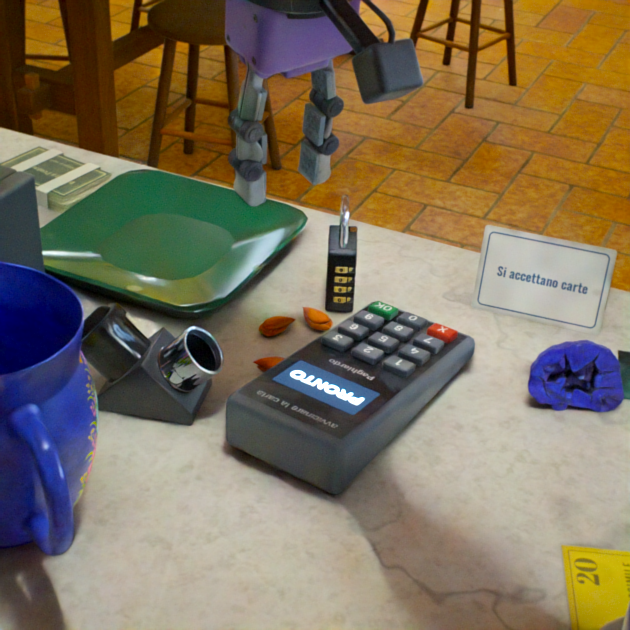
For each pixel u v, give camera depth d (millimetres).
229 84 2712
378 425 622
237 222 857
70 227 830
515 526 602
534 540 593
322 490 620
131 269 798
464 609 551
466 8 4311
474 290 780
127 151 3120
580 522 606
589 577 571
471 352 716
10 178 686
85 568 564
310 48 584
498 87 3633
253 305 776
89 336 647
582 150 3243
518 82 3678
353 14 544
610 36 4100
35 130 3214
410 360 676
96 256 810
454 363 695
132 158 3088
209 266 806
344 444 595
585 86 3675
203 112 3369
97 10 2494
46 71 2684
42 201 881
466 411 685
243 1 567
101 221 847
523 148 3240
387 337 692
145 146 3152
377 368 667
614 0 4471
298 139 3232
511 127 3364
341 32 543
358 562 575
